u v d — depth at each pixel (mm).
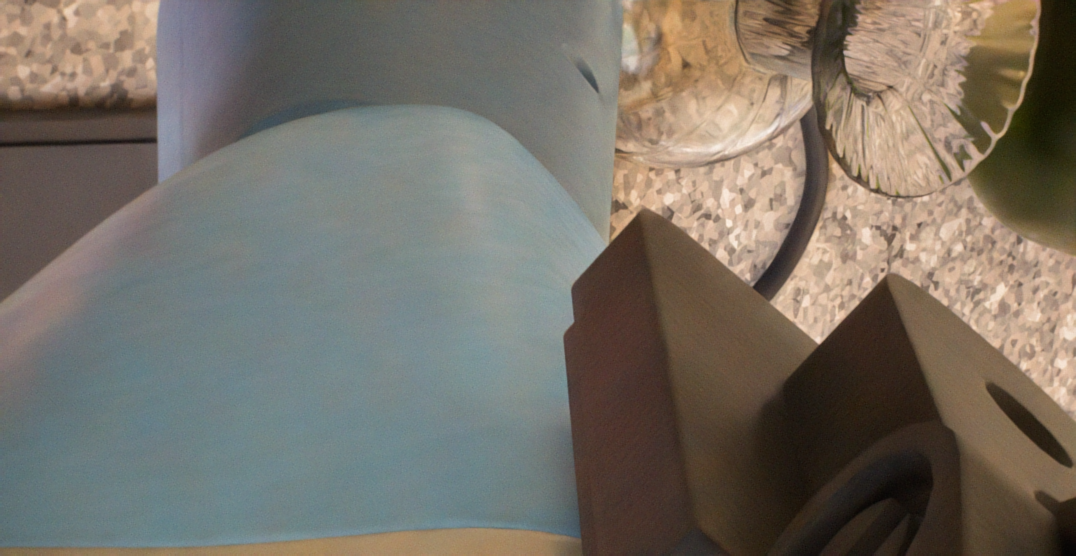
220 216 206
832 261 830
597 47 301
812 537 108
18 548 143
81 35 657
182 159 264
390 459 145
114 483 151
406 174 209
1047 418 138
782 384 137
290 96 249
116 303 188
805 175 812
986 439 123
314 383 162
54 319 189
